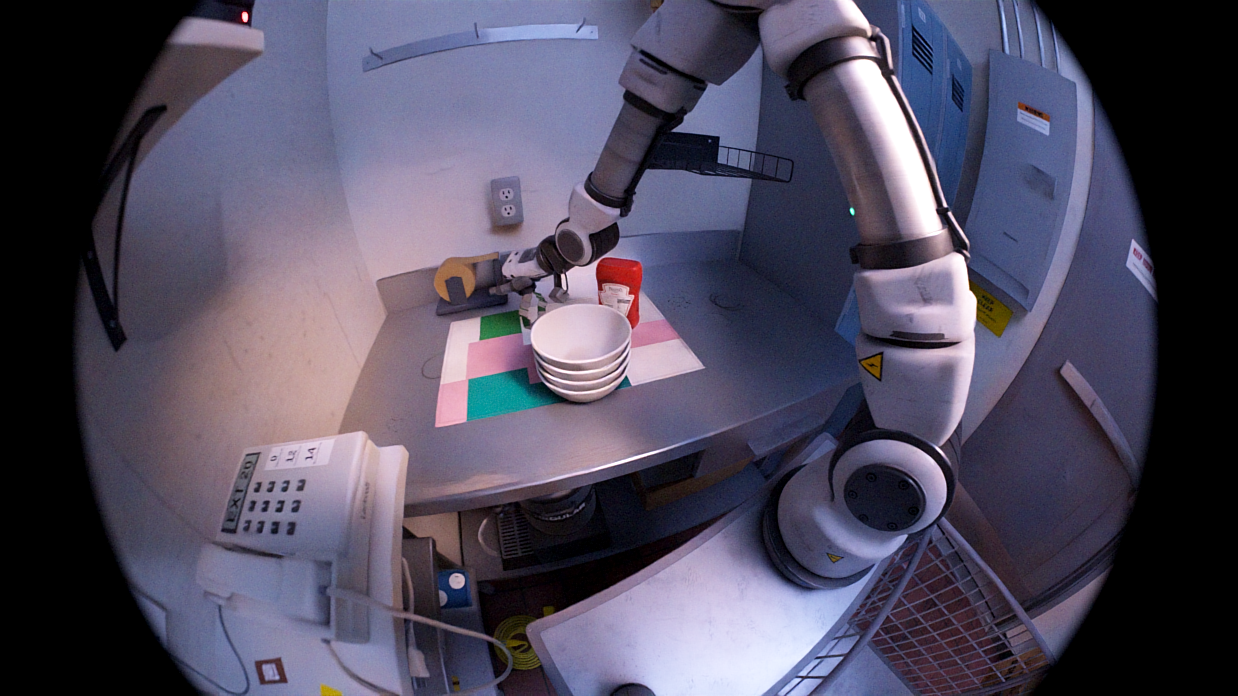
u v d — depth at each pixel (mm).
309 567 111
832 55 111
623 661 217
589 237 391
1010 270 467
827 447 418
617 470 431
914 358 146
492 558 811
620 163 305
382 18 322
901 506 159
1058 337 342
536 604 859
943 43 242
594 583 935
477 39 448
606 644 232
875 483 178
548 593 896
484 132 599
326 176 452
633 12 496
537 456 427
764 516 340
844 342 643
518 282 525
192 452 116
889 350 162
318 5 190
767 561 295
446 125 556
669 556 314
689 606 264
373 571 166
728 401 510
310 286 422
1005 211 427
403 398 504
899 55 281
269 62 158
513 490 386
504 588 895
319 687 66
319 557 130
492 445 438
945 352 129
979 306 660
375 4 287
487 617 797
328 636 88
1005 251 470
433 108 519
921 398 149
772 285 864
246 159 201
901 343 156
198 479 114
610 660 218
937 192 119
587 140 687
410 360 589
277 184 294
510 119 600
